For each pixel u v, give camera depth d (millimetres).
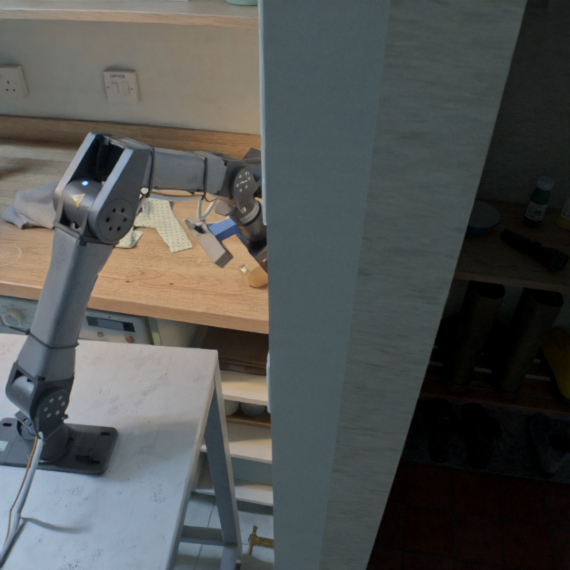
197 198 773
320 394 441
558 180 1371
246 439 1451
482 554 1576
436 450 1764
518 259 1249
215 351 920
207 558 1556
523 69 1205
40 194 1250
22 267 1117
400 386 417
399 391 421
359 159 294
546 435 1778
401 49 251
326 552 656
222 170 796
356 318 376
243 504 1685
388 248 331
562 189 1385
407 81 261
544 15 1121
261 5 354
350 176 302
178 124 1459
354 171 300
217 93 1380
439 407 1909
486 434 1860
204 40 1292
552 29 1136
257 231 947
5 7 1017
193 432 800
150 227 1230
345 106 275
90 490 726
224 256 894
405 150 286
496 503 1698
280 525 625
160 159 686
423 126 275
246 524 1637
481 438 1703
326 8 245
